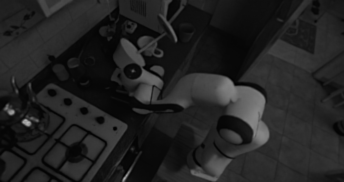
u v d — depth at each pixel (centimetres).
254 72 254.1
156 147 184.0
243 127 49.7
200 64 246.0
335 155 210.7
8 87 88.3
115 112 100.8
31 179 79.5
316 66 266.7
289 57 280.3
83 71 108.2
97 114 98.0
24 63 89.9
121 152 91.2
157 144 185.6
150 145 184.1
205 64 247.4
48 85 101.7
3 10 71.4
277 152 201.5
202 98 56.2
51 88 101.1
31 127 77.2
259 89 57.3
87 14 112.2
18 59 86.2
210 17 153.9
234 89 56.0
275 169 191.9
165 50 128.4
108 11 128.8
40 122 80.2
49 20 91.1
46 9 51.5
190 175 108.8
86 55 116.1
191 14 151.9
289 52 285.9
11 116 67.9
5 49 78.8
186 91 59.3
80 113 96.8
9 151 82.4
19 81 92.1
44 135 88.9
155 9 119.1
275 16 207.9
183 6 149.6
